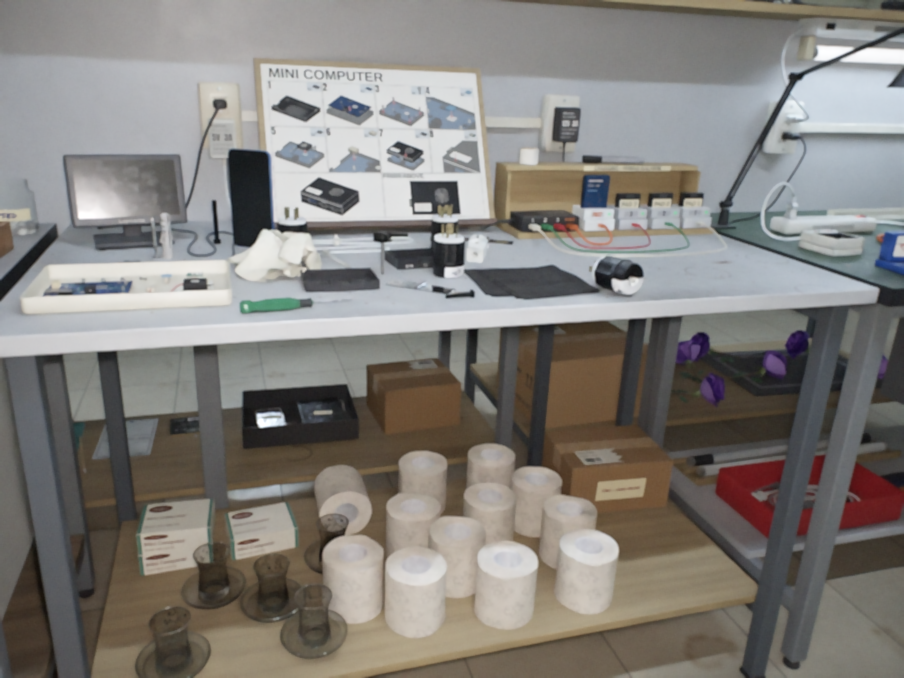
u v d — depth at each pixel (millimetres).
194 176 1322
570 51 1552
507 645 1267
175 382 2663
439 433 2022
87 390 2571
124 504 1541
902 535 1937
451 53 1483
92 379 2660
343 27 1409
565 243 1346
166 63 1344
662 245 1405
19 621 1297
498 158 1585
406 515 1418
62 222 1382
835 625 1603
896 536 1931
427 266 1171
